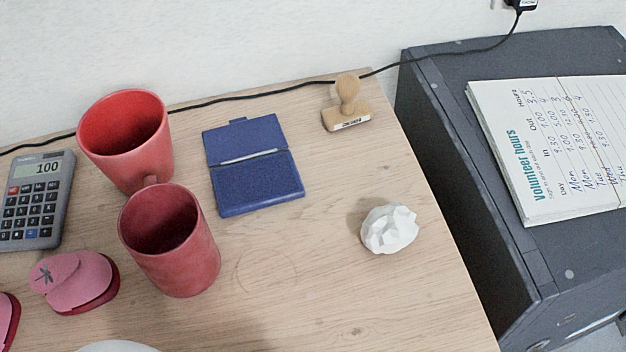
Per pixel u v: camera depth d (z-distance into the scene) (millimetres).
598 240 462
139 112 554
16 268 495
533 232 474
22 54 522
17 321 450
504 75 625
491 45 667
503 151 526
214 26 576
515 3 613
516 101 575
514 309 471
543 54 655
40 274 431
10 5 465
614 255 449
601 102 573
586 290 465
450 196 600
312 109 635
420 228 518
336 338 446
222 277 490
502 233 477
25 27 495
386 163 575
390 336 445
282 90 654
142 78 609
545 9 673
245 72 647
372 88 657
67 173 562
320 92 655
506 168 511
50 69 554
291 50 636
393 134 604
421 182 556
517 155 522
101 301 468
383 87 734
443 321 451
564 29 696
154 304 471
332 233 519
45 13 491
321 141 600
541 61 644
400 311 460
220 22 574
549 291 431
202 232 430
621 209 484
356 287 479
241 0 556
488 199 502
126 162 482
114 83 602
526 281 441
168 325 457
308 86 663
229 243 515
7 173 586
